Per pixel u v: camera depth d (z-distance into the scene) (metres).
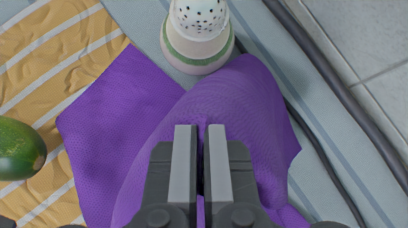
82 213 0.305
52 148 0.321
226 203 0.086
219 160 0.099
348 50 0.330
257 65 0.319
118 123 0.323
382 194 0.331
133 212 0.180
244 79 0.271
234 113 0.161
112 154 0.315
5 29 0.331
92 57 0.332
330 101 0.339
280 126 0.306
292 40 0.345
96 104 0.323
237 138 0.137
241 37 0.343
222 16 0.233
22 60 0.328
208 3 0.220
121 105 0.326
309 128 0.330
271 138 0.225
